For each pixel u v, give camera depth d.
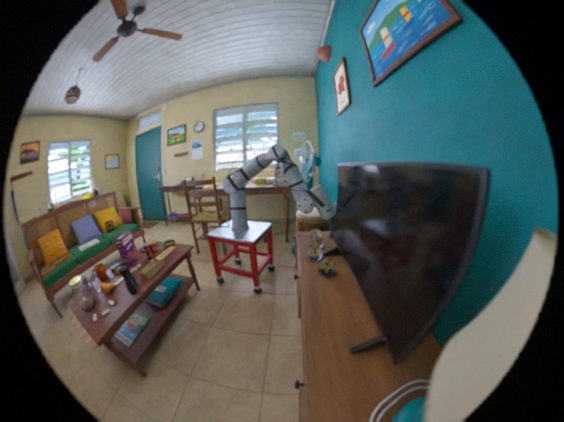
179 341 0.659
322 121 2.012
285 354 0.674
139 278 0.645
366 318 0.397
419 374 0.143
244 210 1.209
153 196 2.895
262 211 2.848
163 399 0.235
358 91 0.800
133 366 0.288
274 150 0.951
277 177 2.193
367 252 0.455
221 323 0.877
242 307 1.045
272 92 2.271
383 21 0.253
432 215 0.193
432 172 0.187
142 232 1.699
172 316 0.845
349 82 0.897
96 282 0.469
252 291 1.226
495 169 0.116
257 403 0.366
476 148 0.166
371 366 0.231
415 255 0.233
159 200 2.911
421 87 0.297
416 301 0.202
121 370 0.253
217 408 0.299
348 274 0.640
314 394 0.190
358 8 0.332
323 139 2.062
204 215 1.815
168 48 0.903
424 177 0.210
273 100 2.313
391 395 0.125
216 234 1.158
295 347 0.720
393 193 0.320
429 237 0.199
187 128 2.486
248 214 2.877
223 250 1.780
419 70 0.264
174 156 2.625
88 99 0.788
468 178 0.110
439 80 0.203
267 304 1.086
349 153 1.156
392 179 0.320
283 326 0.883
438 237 0.176
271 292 1.218
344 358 0.277
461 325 0.155
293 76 2.137
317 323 0.411
